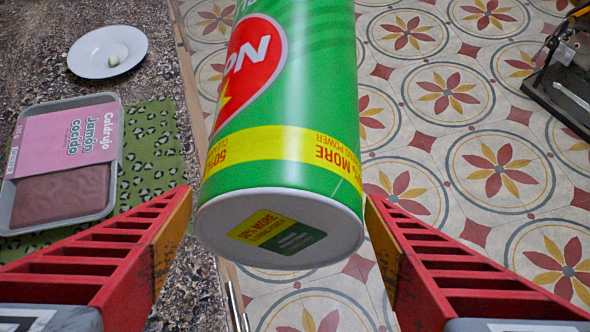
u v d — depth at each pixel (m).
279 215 0.170
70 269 0.111
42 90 0.699
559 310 0.104
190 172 0.593
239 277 1.469
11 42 0.772
